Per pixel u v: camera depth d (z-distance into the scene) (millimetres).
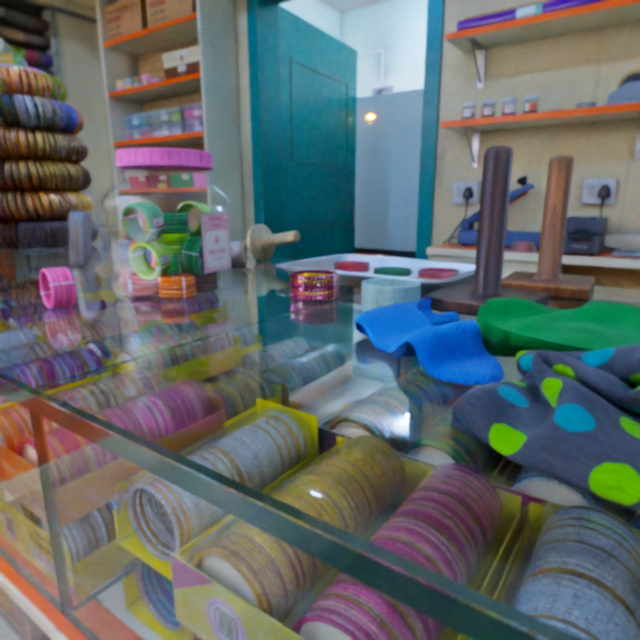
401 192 3460
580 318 435
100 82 3236
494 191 507
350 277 676
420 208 2124
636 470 190
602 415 221
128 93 2797
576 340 377
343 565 174
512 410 240
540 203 1851
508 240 1828
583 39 1668
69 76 3070
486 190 512
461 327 355
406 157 3385
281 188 2754
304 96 2890
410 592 158
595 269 1779
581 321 431
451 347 347
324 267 833
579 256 1577
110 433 254
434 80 1977
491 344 360
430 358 332
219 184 2582
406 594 159
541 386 252
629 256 1533
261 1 2430
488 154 504
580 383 253
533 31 1660
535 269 1676
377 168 3533
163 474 232
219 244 608
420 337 340
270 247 984
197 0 2319
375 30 5622
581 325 407
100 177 3328
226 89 2530
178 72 2551
